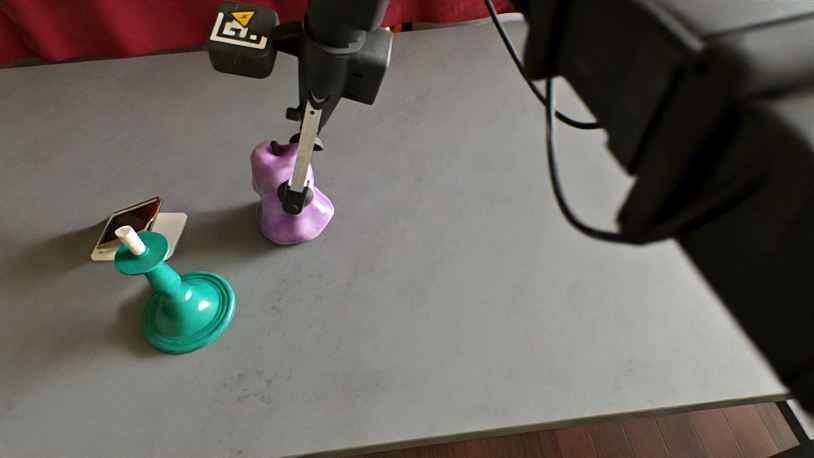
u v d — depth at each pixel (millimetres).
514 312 538
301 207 520
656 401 474
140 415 485
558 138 704
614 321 527
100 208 655
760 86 93
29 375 516
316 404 485
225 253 602
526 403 478
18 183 689
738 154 99
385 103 768
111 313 557
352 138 721
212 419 480
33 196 673
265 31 372
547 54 169
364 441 462
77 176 694
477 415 472
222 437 469
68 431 479
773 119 89
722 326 519
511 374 496
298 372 506
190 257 600
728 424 1172
